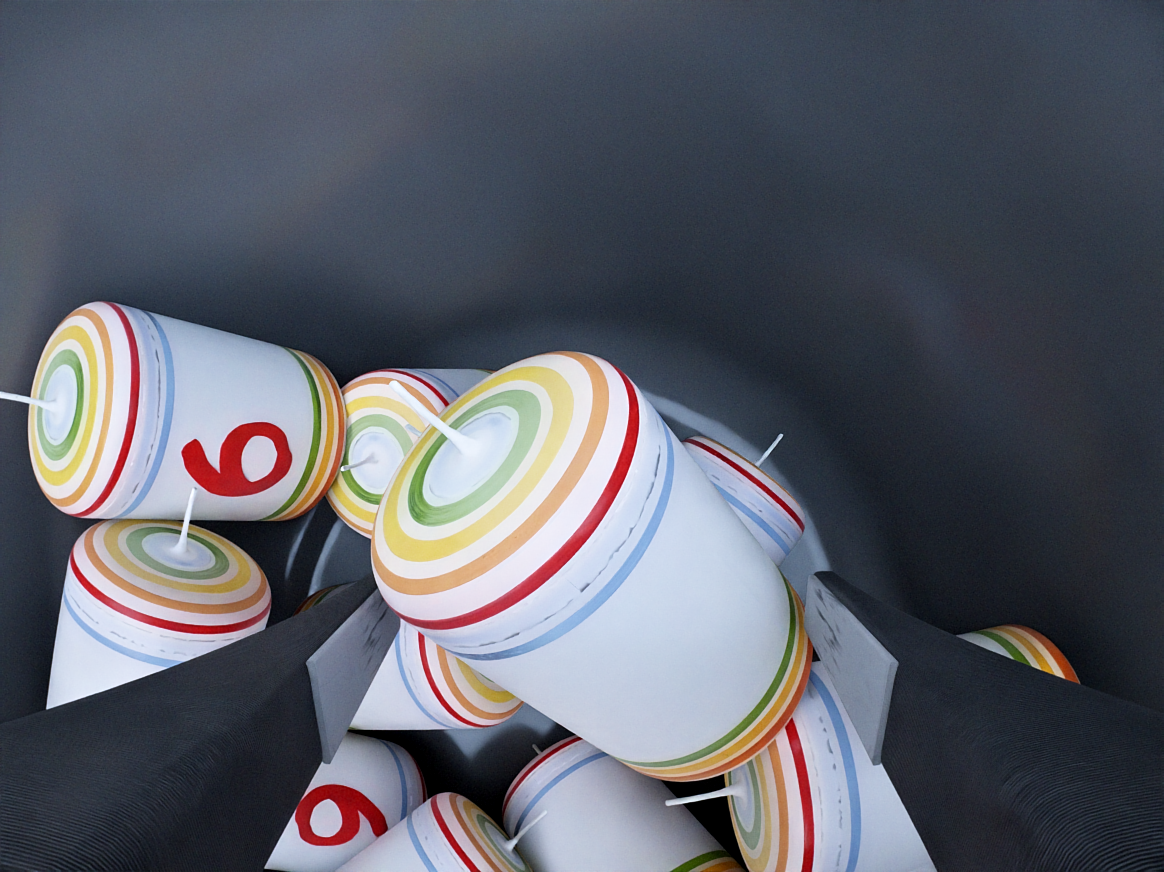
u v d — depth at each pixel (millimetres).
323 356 228
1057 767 51
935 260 148
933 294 156
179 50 122
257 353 167
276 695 74
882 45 115
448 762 240
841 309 186
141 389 129
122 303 159
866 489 232
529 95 158
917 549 213
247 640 86
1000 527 169
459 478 98
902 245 153
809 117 140
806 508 248
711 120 154
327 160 165
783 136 149
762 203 171
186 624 131
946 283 150
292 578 257
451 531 92
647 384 263
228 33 124
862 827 111
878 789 112
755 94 142
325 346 225
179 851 50
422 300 229
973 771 58
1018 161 113
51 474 132
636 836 176
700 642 100
